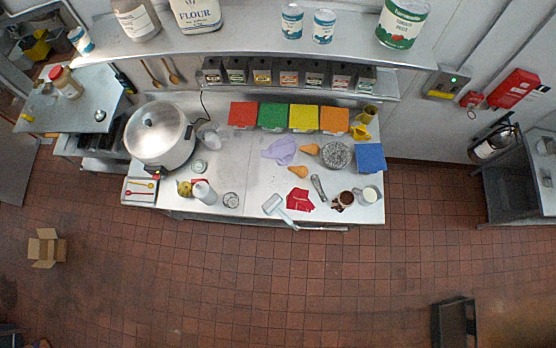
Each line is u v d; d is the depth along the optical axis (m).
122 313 1.932
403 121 1.700
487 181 2.102
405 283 2.043
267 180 1.431
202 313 1.967
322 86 1.204
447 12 0.844
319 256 2.141
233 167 1.457
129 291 2.007
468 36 0.930
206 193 1.223
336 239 2.190
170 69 1.342
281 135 1.526
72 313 1.891
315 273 2.092
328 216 1.361
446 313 1.929
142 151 1.231
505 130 1.400
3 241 2.094
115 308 1.944
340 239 2.190
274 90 1.200
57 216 2.229
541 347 1.694
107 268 2.070
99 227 2.204
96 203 2.288
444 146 1.980
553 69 0.938
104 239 2.165
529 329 1.786
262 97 1.551
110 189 2.341
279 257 2.140
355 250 2.155
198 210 1.372
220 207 1.378
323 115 1.459
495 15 0.785
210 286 2.049
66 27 3.003
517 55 0.943
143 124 1.261
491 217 1.980
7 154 2.016
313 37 0.833
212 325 1.933
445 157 2.183
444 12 0.848
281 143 1.482
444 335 1.858
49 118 1.402
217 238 2.193
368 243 2.174
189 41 0.860
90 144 1.694
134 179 1.430
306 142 1.510
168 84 1.477
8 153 2.029
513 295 1.934
